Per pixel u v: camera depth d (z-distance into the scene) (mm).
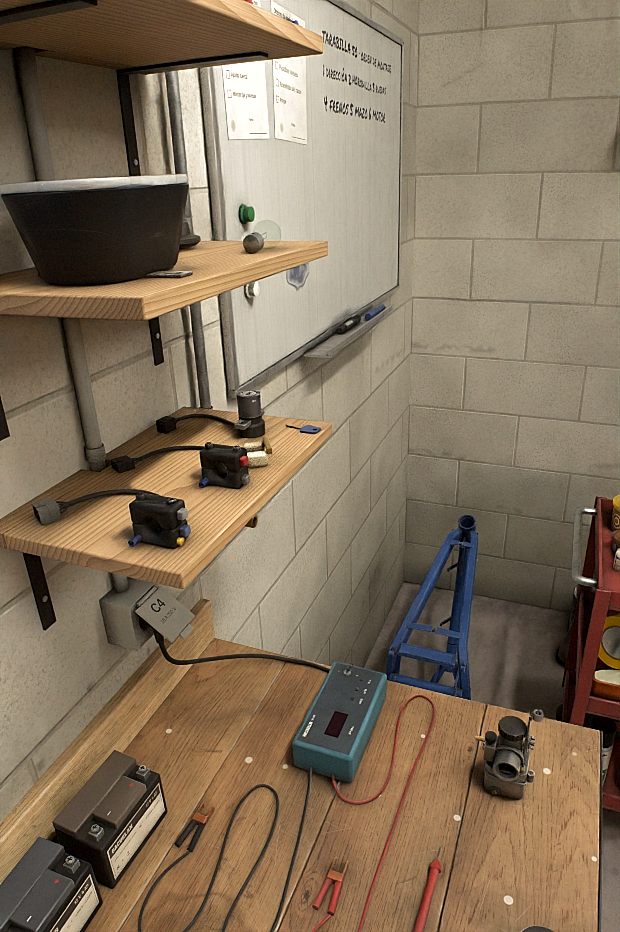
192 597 1075
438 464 2477
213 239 992
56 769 784
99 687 867
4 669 701
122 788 752
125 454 815
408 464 2525
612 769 1669
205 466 715
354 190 1517
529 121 1902
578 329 2090
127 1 456
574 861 733
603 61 1771
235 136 982
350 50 1379
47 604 748
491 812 798
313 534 1602
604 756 1560
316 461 1555
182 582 571
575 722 1495
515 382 2239
